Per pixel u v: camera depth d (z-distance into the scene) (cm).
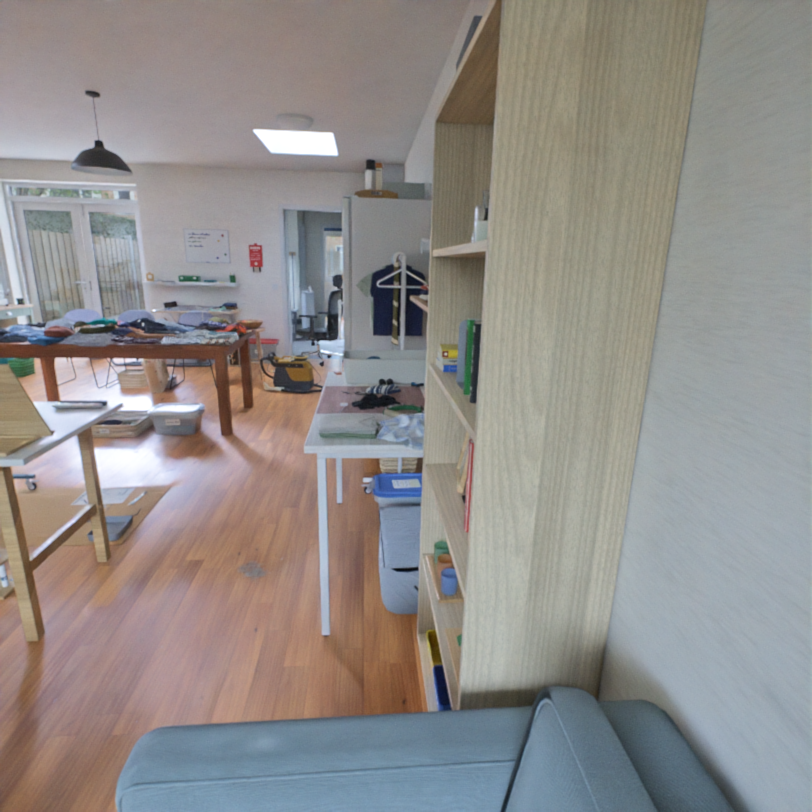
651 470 86.3
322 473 174.3
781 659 59.4
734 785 66.9
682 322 77.9
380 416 202.4
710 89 71.6
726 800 62.4
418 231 360.8
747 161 64.7
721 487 69.4
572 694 71.2
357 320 374.3
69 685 168.2
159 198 669.9
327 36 274.1
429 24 257.6
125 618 200.1
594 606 99.2
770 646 61.0
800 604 56.8
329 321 686.5
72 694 164.7
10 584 216.2
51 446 176.0
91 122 460.3
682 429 77.9
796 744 57.3
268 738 85.1
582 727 65.7
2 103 409.2
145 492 305.5
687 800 61.1
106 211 690.9
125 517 271.3
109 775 139.2
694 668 75.1
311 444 169.4
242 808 79.3
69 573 227.7
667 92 74.8
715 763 70.6
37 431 177.0
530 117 74.2
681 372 78.1
